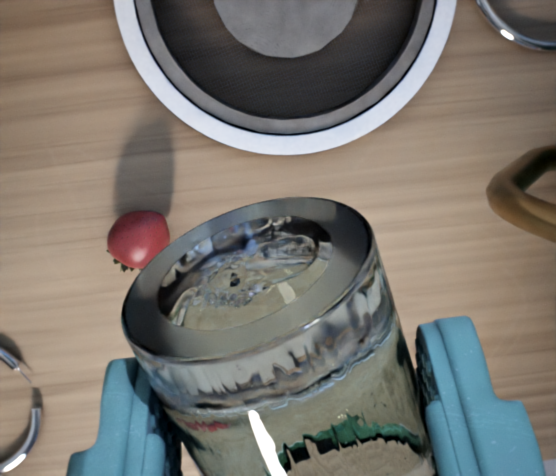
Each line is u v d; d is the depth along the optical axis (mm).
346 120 309
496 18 299
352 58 306
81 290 329
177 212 321
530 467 126
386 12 301
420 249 331
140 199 319
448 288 337
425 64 299
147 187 318
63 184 315
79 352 338
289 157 317
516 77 311
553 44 302
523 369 351
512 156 321
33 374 340
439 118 315
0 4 293
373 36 304
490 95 313
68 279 328
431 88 311
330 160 318
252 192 320
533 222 196
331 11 295
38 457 353
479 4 297
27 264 325
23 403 344
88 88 304
